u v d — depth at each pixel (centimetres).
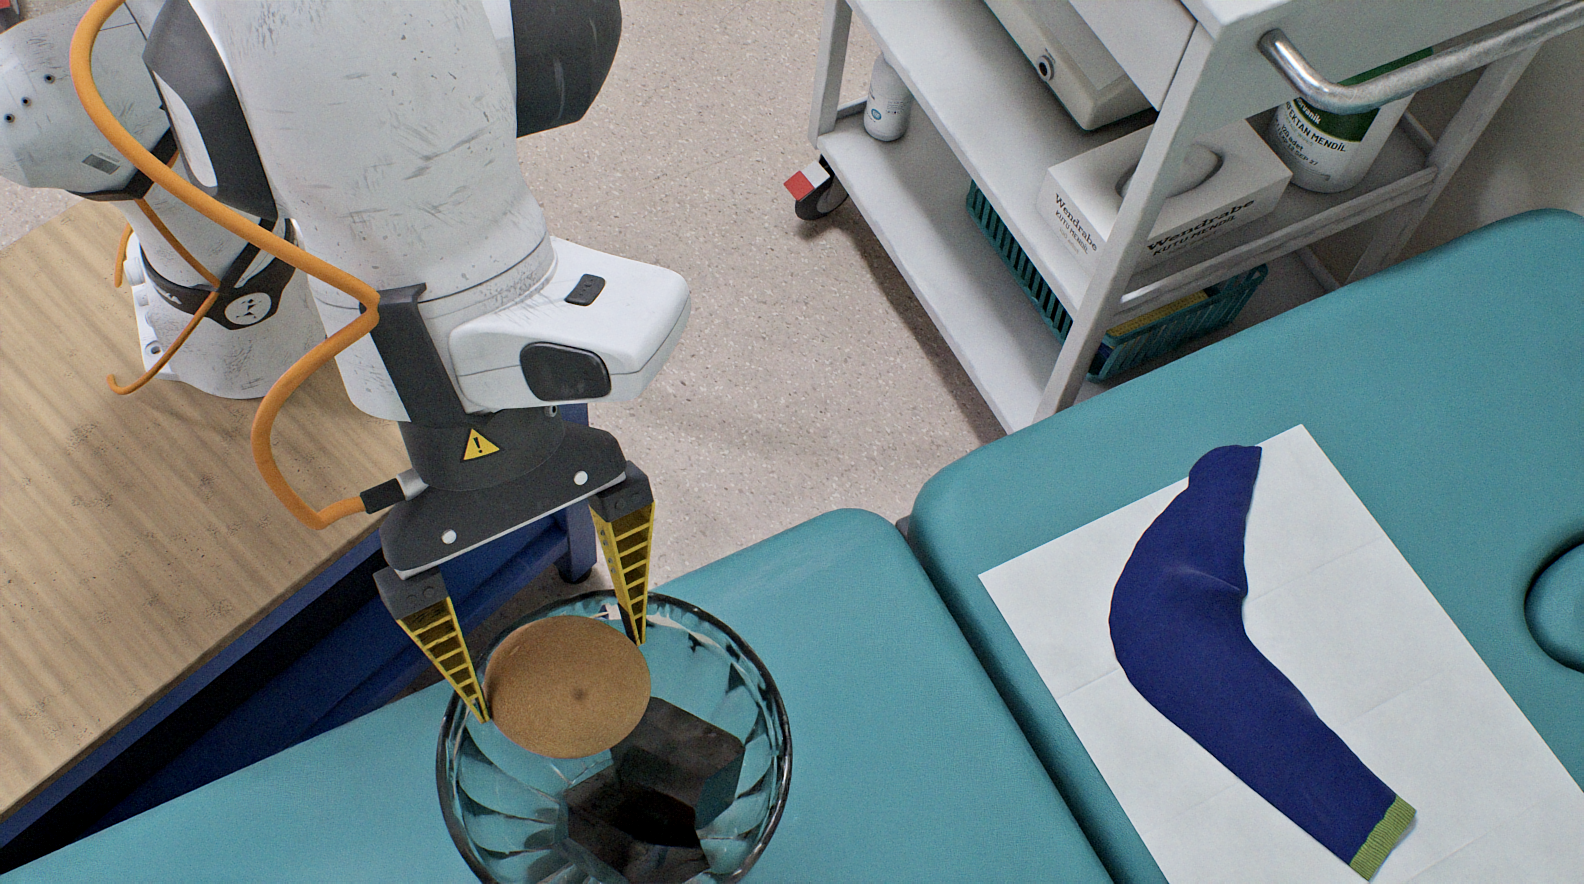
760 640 109.2
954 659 109.8
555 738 63.9
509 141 54.7
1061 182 151.7
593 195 205.4
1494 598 115.8
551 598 176.3
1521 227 134.3
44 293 138.8
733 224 204.9
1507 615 115.1
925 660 109.5
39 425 132.2
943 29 169.0
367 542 132.2
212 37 55.0
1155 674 110.1
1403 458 121.3
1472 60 121.0
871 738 106.3
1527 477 121.4
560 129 210.5
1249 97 128.0
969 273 185.3
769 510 184.2
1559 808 107.9
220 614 125.1
